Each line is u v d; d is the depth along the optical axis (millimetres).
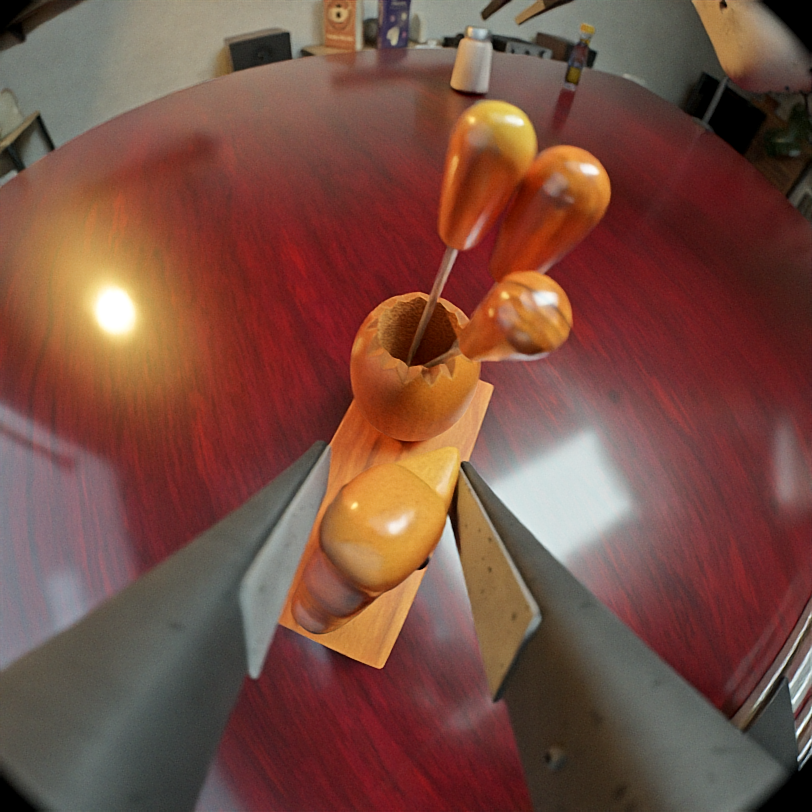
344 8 674
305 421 187
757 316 256
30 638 115
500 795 106
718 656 131
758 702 101
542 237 52
